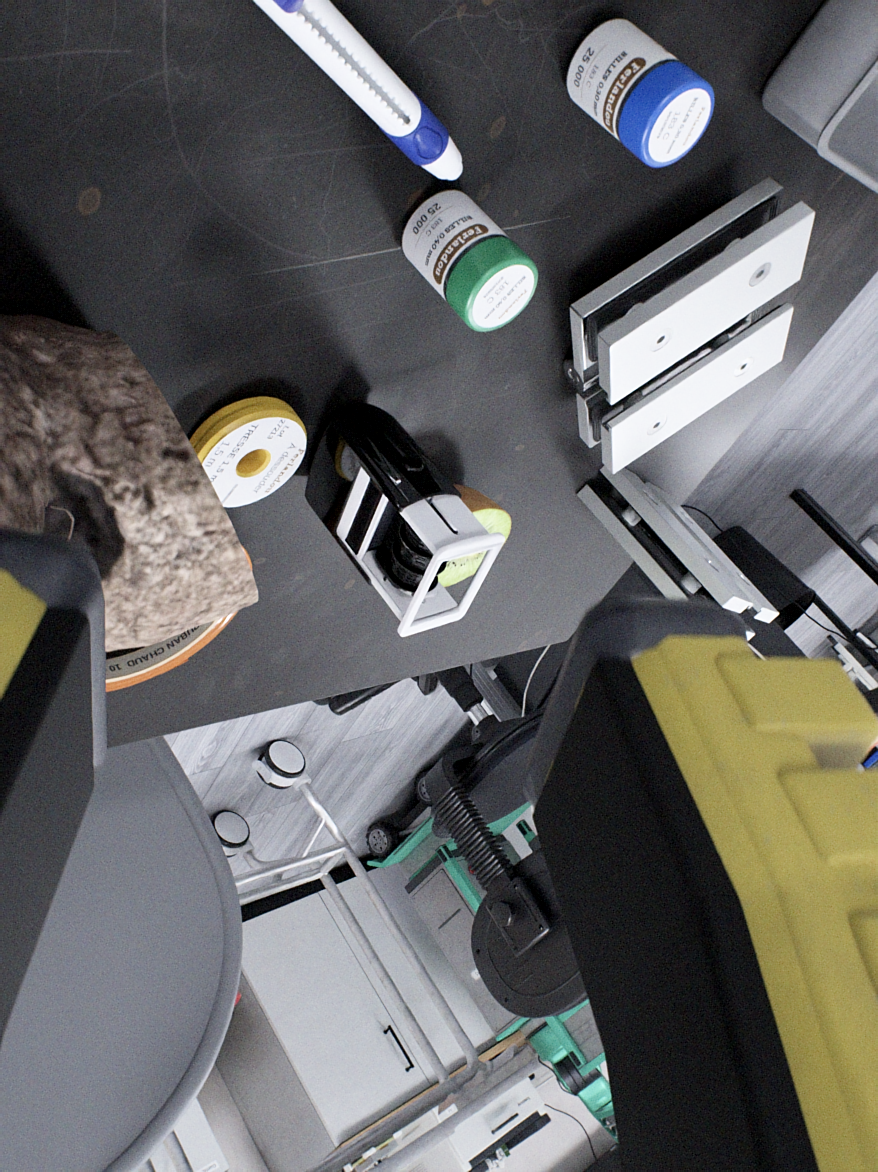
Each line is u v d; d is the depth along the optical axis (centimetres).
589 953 7.3
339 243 31.5
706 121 30.5
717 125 37.5
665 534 52.0
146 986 79.1
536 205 35.3
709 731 6.8
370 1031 312.3
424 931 348.4
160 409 23.9
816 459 311.0
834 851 6.1
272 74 25.8
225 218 28.4
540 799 8.3
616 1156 362.2
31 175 24.2
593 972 7.2
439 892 326.1
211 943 81.8
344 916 247.8
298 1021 303.1
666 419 46.1
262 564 43.0
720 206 41.7
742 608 52.6
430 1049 232.8
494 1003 313.1
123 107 24.2
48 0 21.4
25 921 6.4
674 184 38.8
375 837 337.6
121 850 82.2
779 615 322.2
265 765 237.7
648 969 6.4
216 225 28.4
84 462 22.7
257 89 25.9
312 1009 308.0
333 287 32.9
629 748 6.8
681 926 6.0
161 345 30.6
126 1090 75.4
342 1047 304.1
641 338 39.2
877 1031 5.2
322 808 241.8
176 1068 76.8
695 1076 5.6
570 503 55.5
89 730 7.3
